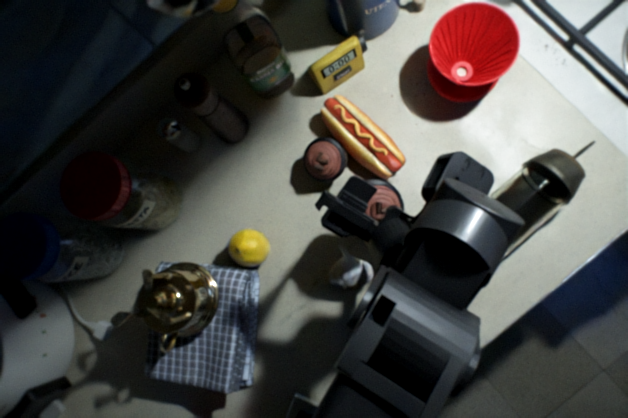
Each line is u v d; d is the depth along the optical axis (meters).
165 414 0.669
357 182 0.410
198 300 0.541
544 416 1.411
